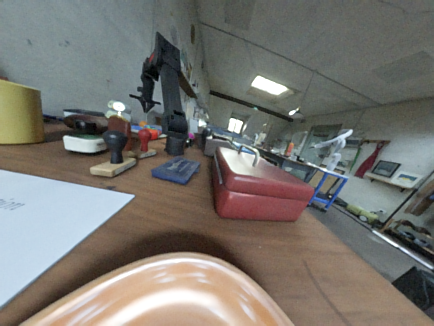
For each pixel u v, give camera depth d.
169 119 0.285
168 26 0.871
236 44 1.644
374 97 1.845
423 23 0.833
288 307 0.068
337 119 2.760
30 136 0.159
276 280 0.082
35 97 0.154
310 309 0.069
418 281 0.623
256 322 0.050
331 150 2.748
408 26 0.879
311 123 3.576
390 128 1.812
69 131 0.266
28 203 0.080
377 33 0.994
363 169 2.033
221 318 0.052
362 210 1.753
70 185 0.109
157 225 0.100
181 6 0.963
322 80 1.859
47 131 0.227
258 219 0.141
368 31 1.002
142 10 0.609
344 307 0.074
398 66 1.218
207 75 2.883
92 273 0.059
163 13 0.776
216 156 0.242
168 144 0.305
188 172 0.204
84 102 0.463
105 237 0.078
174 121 0.295
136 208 0.111
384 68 1.296
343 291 0.084
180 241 0.092
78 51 0.399
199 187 0.188
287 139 4.372
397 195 1.586
